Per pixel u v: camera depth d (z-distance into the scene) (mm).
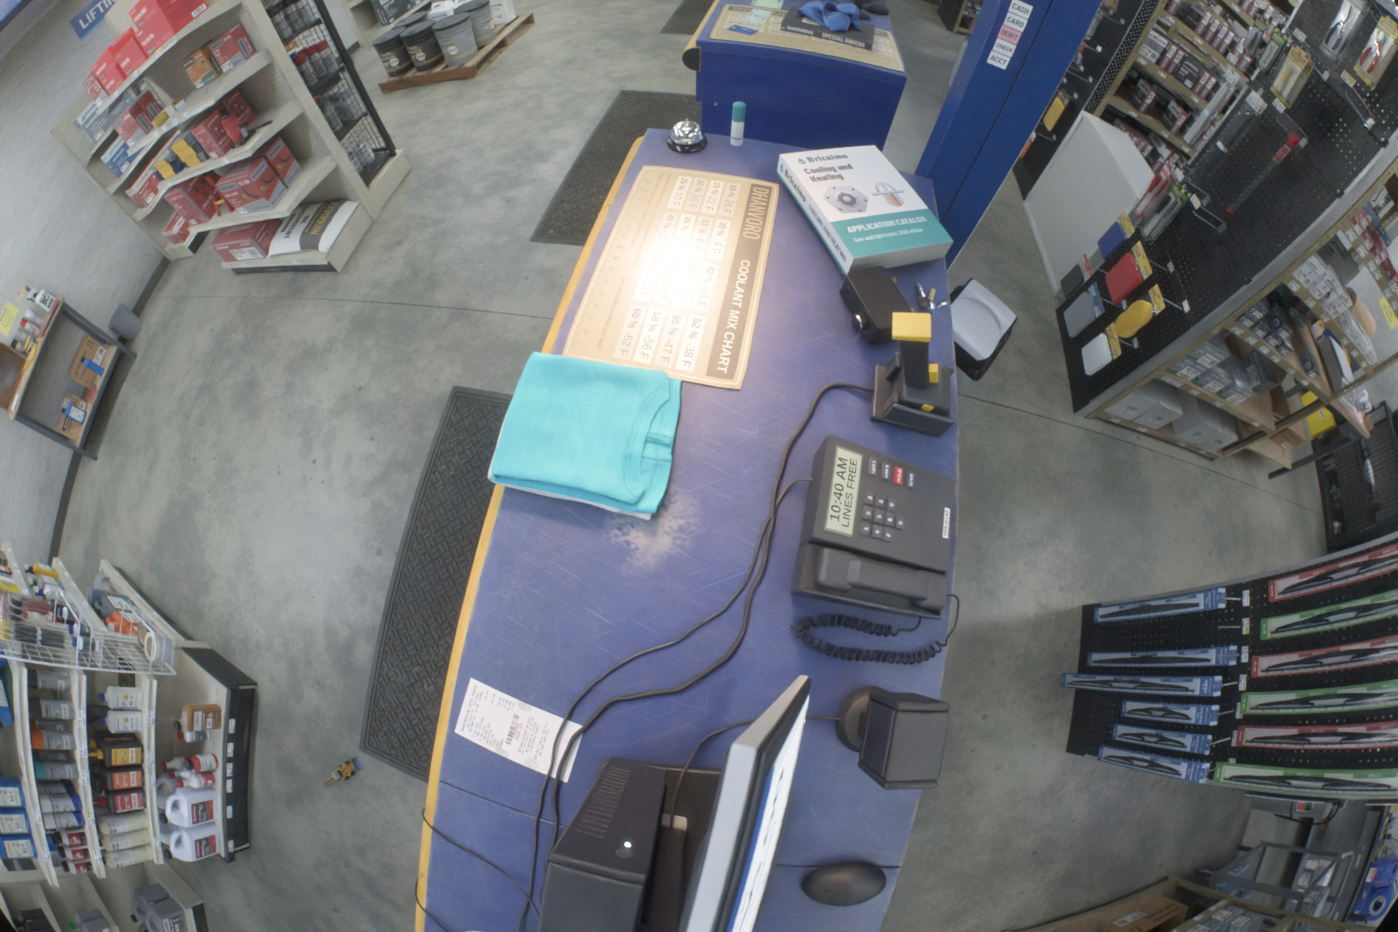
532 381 626
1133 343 1373
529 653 536
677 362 668
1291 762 350
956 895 1108
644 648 541
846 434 635
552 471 580
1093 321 1648
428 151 2375
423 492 1630
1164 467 1678
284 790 1182
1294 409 1383
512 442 595
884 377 650
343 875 1079
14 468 952
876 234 689
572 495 578
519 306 1917
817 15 1054
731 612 557
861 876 410
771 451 626
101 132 967
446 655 1433
